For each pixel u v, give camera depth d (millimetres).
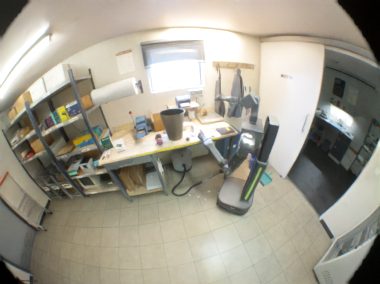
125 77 1305
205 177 1921
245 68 1526
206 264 900
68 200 1601
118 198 1701
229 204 1240
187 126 1518
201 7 596
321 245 536
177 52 1252
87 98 1189
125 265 886
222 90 1706
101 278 674
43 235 849
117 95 1078
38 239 728
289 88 1148
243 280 661
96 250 977
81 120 1425
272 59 1212
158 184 1607
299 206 1141
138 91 1458
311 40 480
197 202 1573
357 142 859
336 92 1240
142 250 1065
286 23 500
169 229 1290
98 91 997
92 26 509
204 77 1539
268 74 1419
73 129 1450
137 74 1326
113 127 1623
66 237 1005
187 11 673
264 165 862
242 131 799
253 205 1386
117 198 1701
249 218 1252
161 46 1190
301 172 1599
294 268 527
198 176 1956
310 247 619
